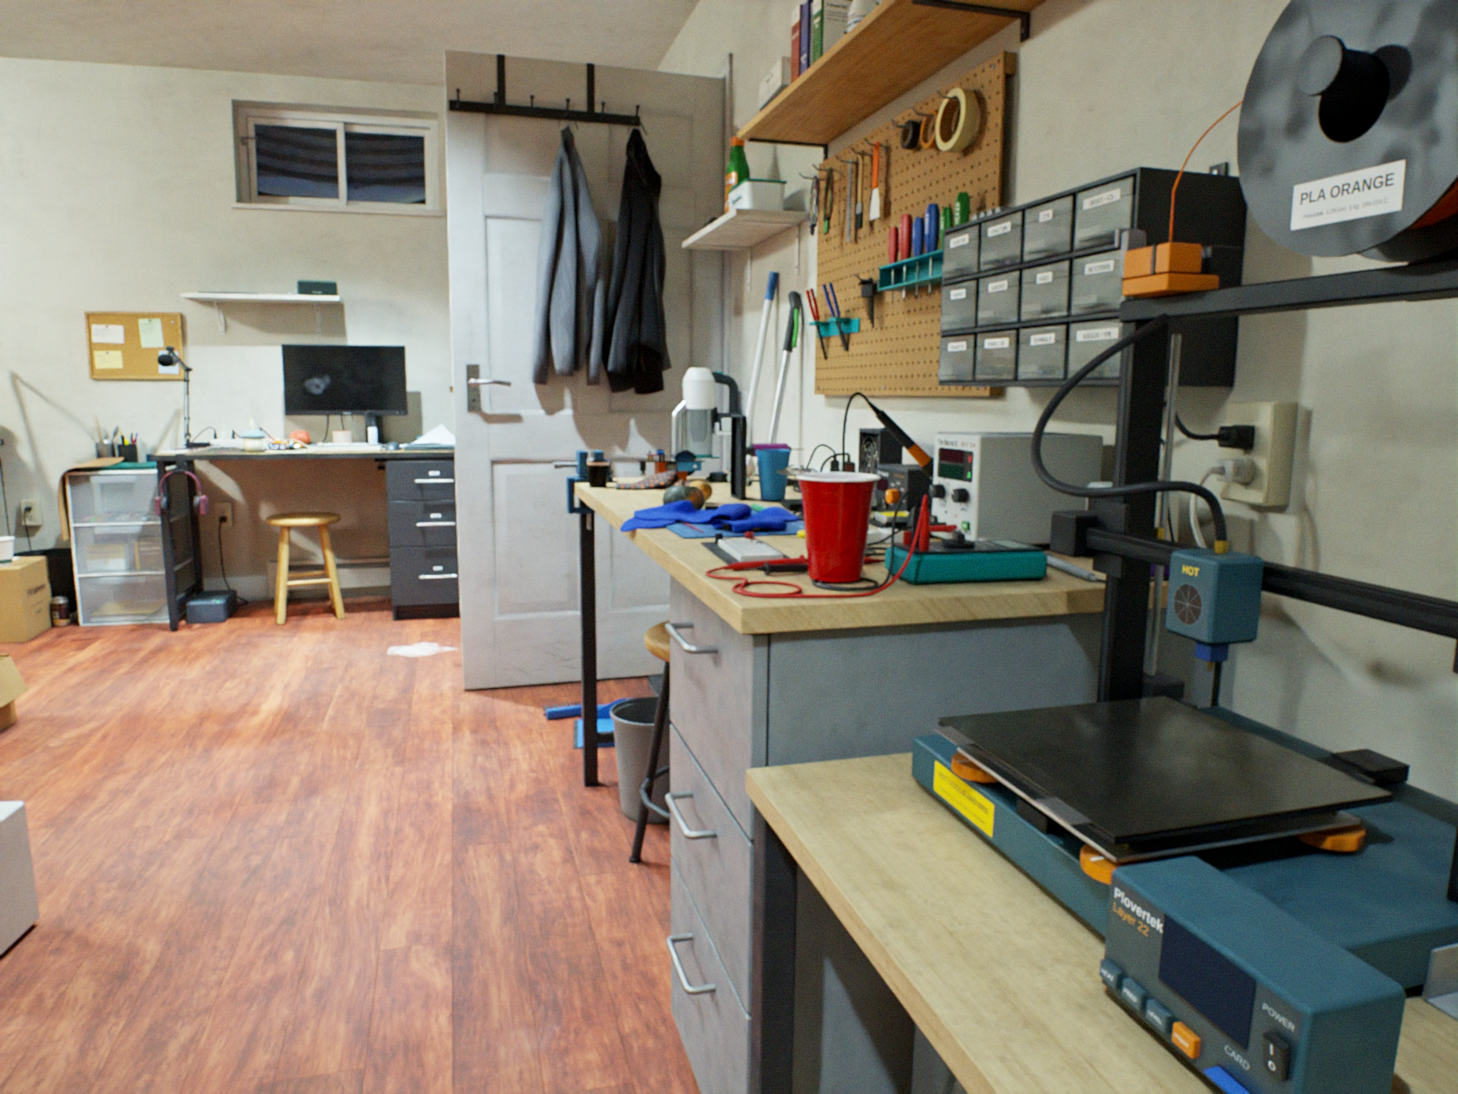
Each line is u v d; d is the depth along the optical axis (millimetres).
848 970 1066
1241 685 1151
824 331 2342
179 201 4261
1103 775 698
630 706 2354
